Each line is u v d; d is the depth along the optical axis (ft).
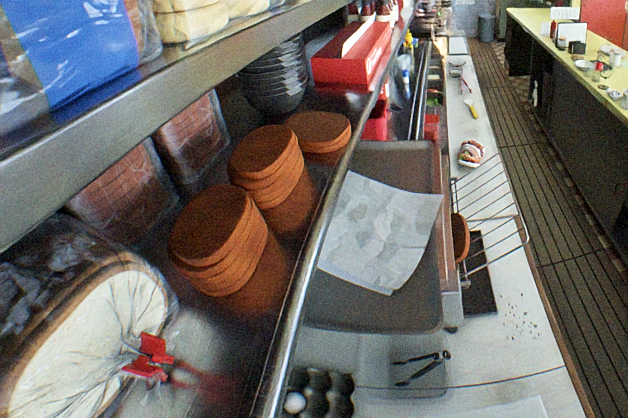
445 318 1.021
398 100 3.820
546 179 6.317
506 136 8.155
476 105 4.783
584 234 4.550
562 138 6.884
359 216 1.266
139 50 0.296
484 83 11.848
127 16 0.263
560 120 7.091
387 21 3.310
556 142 7.252
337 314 0.635
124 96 0.196
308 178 0.970
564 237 4.496
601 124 4.999
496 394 0.675
